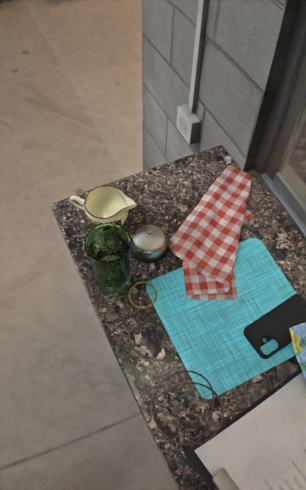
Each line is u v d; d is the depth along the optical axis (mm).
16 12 3187
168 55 1167
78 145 2364
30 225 2085
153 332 823
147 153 1708
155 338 817
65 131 2423
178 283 875
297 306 836
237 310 845
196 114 1155
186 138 1209
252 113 895
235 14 793
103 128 2435
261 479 673
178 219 960
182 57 1092
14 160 2308
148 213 967
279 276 885
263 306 849
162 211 971
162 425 731
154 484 1486
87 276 884
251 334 806
